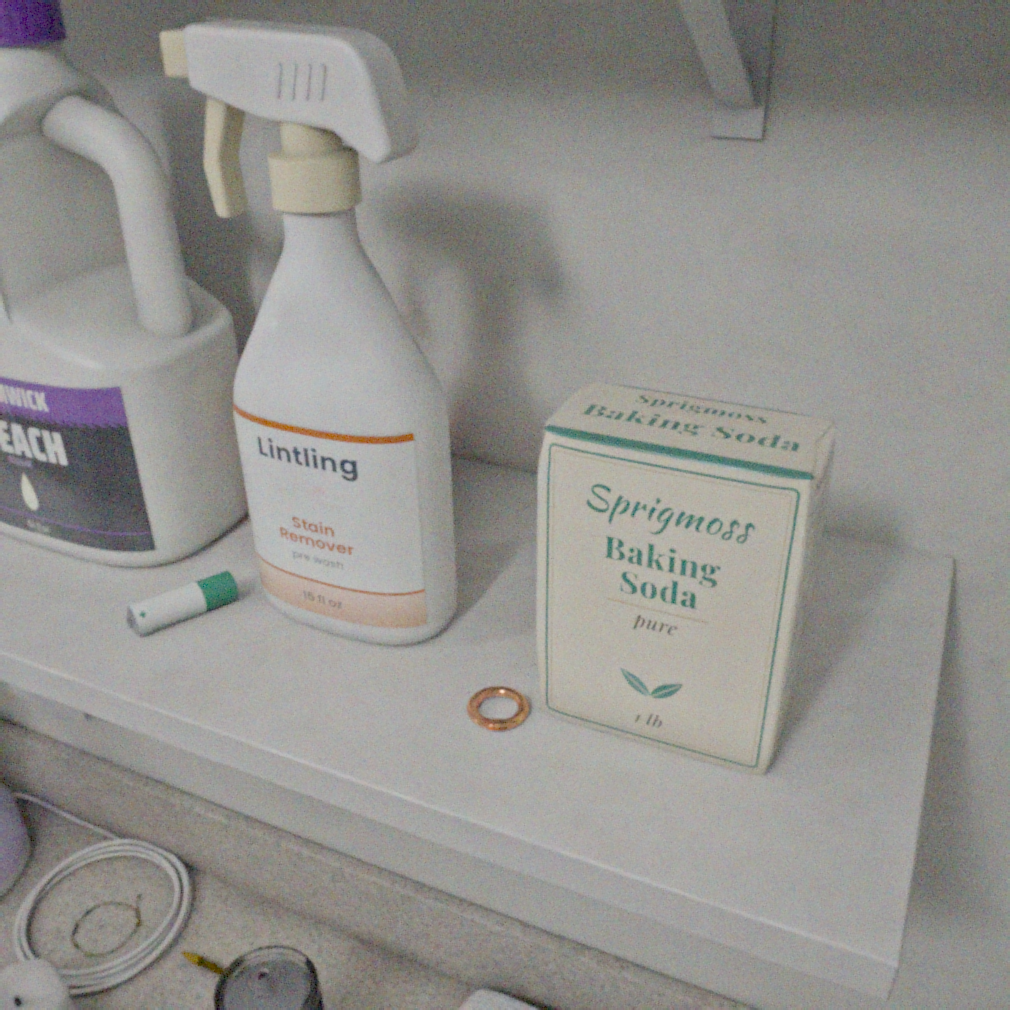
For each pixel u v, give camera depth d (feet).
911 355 1.497
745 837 1.117
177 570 1.609
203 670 1.387
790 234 1.491
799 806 1.155
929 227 1.404
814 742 1.247
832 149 1.411
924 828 1.890
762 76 1.393
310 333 1.234
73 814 3.244
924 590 1.531
